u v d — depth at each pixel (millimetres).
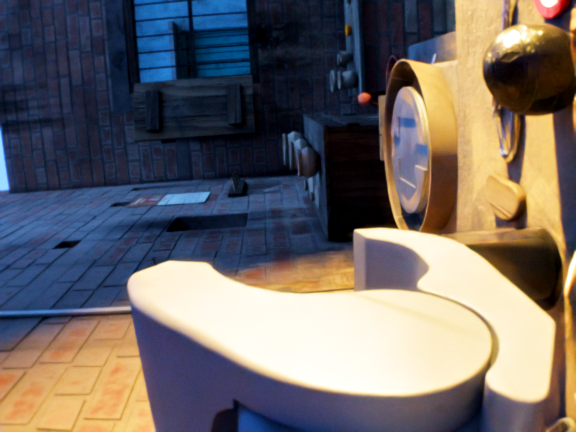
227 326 110
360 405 86
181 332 112
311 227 2131
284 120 3527
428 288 123
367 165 1851
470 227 851
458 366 90
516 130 643
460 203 891
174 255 1846
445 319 107
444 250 146
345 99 3514
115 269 1723
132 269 1701
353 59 3167
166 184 3469
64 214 2688
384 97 1406
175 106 3354
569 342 549
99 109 3449
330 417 88
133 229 2263
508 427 82
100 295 1484
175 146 3530
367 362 94
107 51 3363
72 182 3551
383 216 1896
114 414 884
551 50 471
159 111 3347
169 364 120
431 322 107
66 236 2202
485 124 758
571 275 368
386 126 1407
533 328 101
